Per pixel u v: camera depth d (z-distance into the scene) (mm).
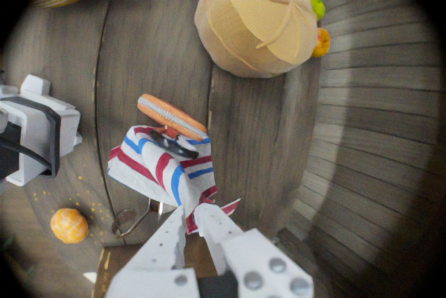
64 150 88
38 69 74
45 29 61
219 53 145
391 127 190
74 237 112
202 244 231
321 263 280
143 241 207
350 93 270
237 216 298
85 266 156
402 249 138
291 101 278
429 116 113
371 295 135
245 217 313
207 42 143
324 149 357
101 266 135
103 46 111
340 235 290
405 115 159
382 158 212
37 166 52
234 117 225
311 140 359
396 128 180
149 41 136
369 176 240
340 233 292
